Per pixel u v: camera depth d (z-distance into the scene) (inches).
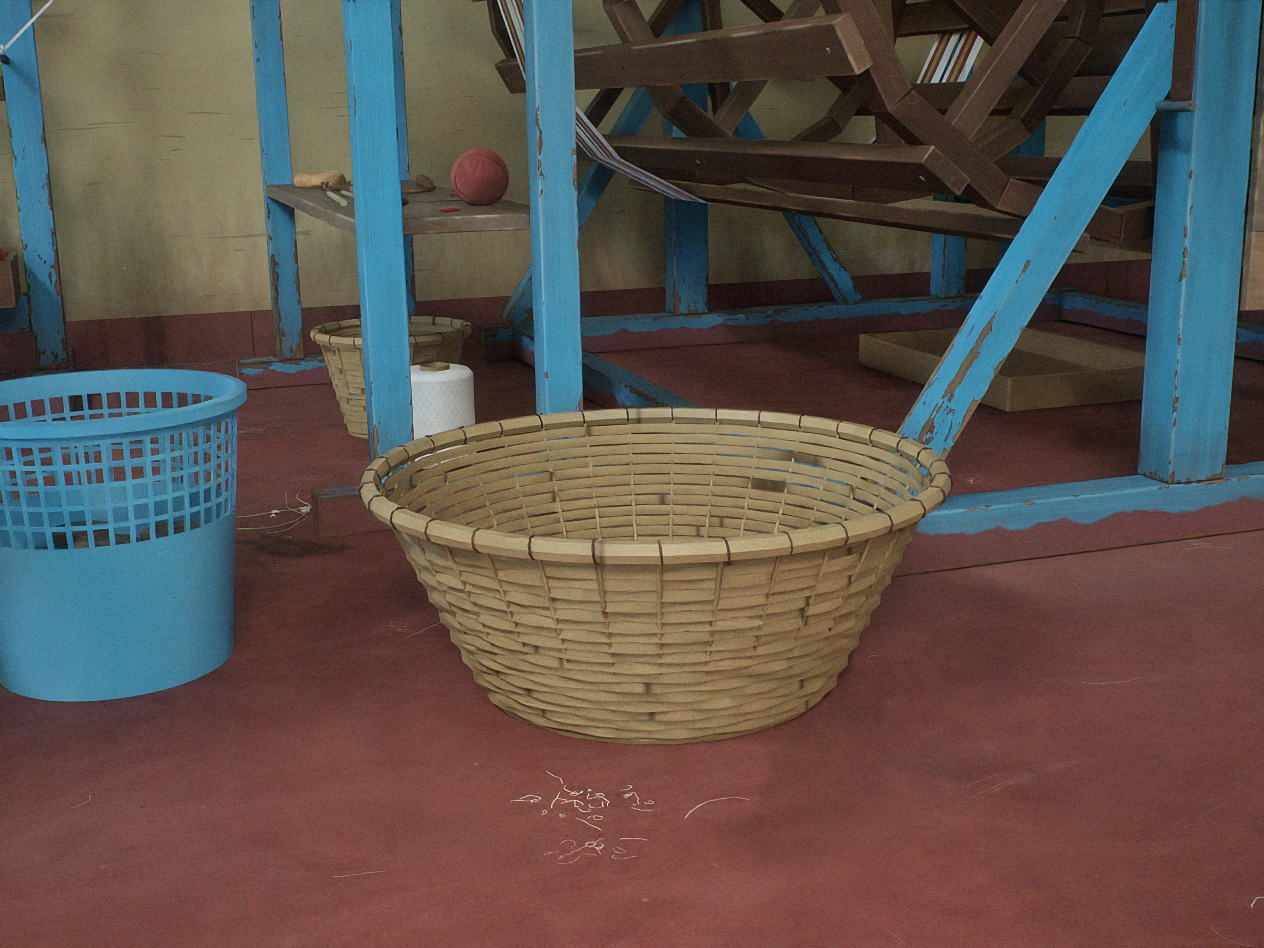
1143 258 154.93
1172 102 63.55
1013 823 43.05
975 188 68.10
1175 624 59.07
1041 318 140.24
